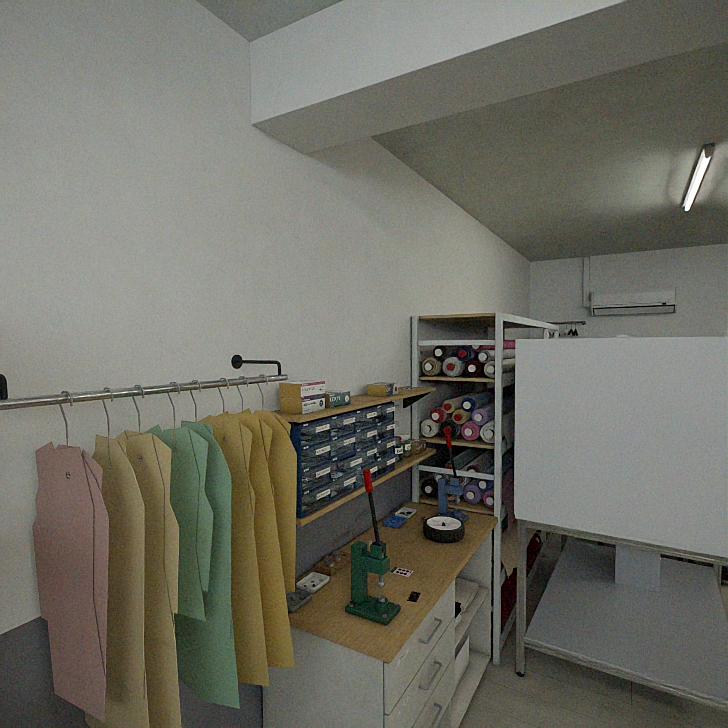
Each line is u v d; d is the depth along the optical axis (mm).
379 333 2482
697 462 2070
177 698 1053
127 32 1233
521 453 2476
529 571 3506
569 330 5762
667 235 4556
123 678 1024
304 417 1603
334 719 1555
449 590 1919
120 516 1001
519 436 2477
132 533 977
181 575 1172
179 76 1375
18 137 1021
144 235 1287
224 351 1546
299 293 1885
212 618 1216
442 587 1812
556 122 2218
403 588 1801
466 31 1237
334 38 1443
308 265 1933
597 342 2259
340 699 1538
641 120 2204
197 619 1250
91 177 1159
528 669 2606
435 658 1794
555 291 5822
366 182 2333
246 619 1288
